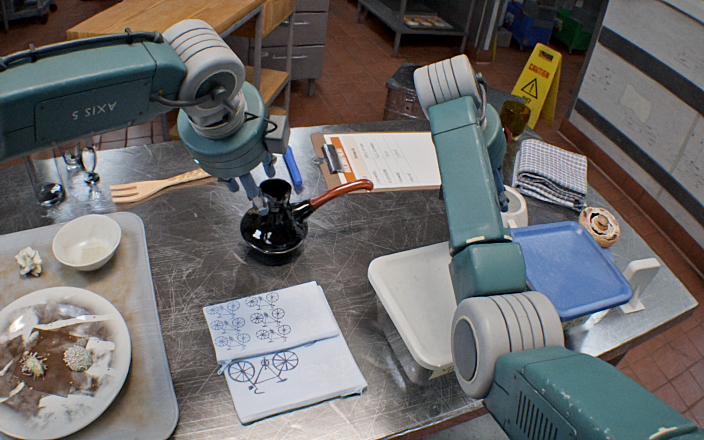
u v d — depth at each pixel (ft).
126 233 2.632
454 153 1.682
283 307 2.334
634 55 8.207
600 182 9.374
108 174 3.049
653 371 5.742
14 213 2.649
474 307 1.394
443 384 2.145
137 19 4.681
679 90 7.347
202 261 2.566
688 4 6.701
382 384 2.119
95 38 1.093
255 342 2.156
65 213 2.712
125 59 1.125
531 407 1.068
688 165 7.506
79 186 2.921
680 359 5.923
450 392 2.114
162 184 2.984
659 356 5.951
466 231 1.577
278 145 1.709
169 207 2.867
